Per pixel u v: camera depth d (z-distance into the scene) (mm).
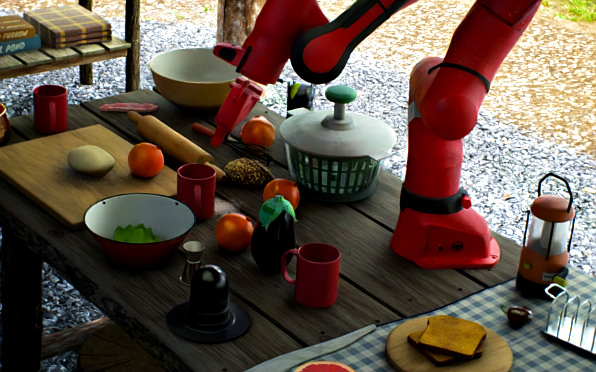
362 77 5587
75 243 2483
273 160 2911
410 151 2449
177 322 2228
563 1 6853
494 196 4546
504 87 5572
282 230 2372
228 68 3222
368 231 2606
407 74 5658
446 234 2474
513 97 5464
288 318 2274
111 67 5507
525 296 2395
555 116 5286
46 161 2777
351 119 2724
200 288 2183
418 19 6406
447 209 2459
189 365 2126
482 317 2316
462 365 2132
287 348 2183
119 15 6174
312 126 2716
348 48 2173
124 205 2513
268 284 2381
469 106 2302
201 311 2199
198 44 5855
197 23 6134
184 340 2187
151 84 5350
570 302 2385
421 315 2305
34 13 4948
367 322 2278
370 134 2699
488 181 4662
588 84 5671
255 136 2906
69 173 2728
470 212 2504
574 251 4184
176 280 2376
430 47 6008
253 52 2256
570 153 4931
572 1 6716
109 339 2735
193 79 3234
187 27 6069
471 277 2458
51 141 2877
